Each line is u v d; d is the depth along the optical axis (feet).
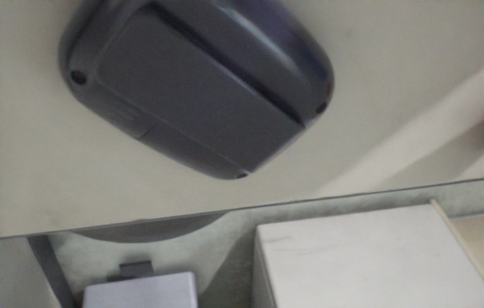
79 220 0.637
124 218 0.649
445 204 4.836
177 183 0.620
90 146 0.553
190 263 4.801
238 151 0.465
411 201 4.701
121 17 0.378
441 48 0.541
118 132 0.546
